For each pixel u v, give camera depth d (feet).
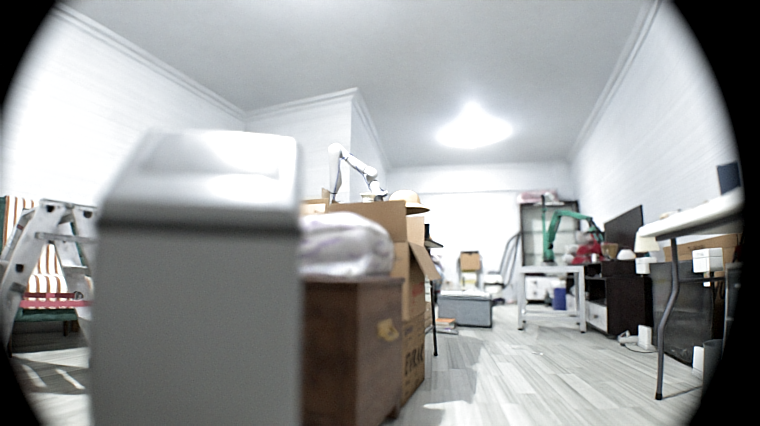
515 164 20.024
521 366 6.064
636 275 8.258
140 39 8.976
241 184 1.957
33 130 6.923
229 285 1.745
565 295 14.030
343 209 4.852
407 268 4.485
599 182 13.857
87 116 8.271
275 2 7.926
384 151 18.441
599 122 13.192
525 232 19.609
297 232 1.861
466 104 13.063
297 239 1.872
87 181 8.307
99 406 1.491
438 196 21.255
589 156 15.140
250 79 11.459
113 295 1.588
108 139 8.869
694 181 6.459
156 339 1.615
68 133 7.798
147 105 10.053
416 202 6.727
